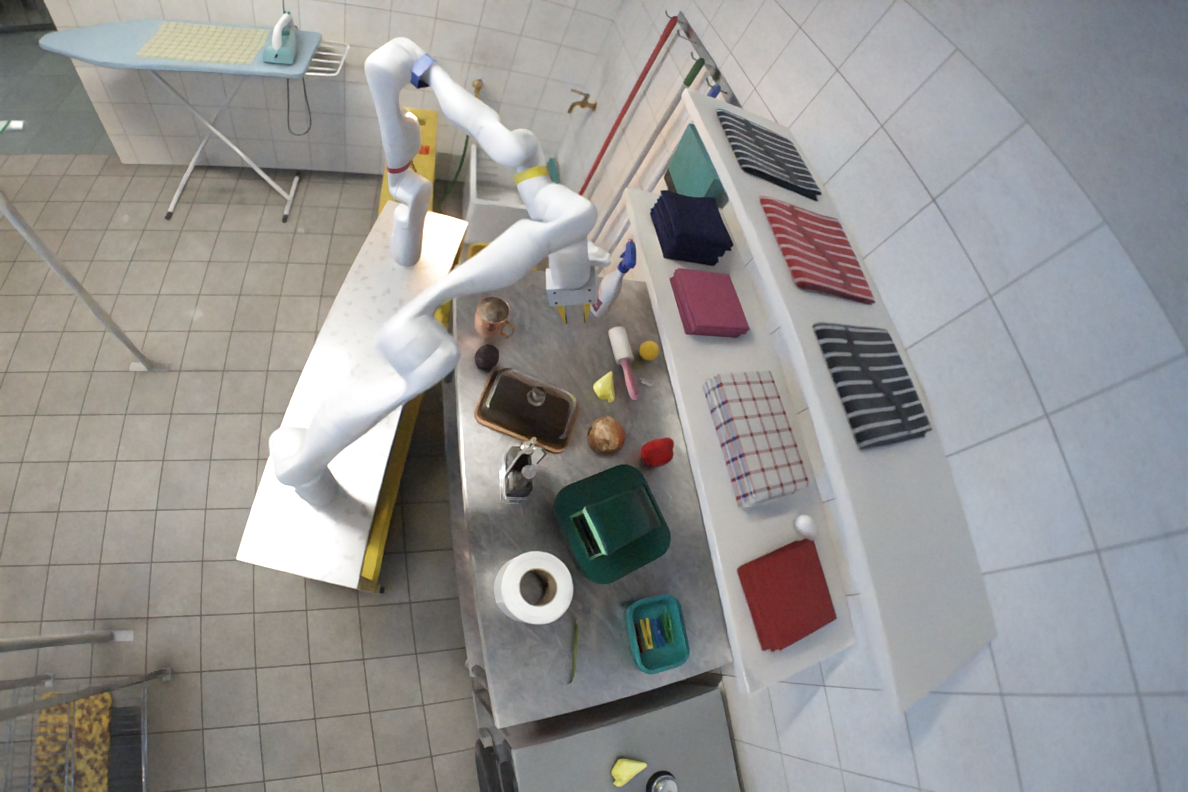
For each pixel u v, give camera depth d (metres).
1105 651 0.422
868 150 0.786
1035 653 0.506
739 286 1.095
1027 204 0.533
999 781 0.511
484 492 1.066
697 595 1.167
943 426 0.680
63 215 1.508
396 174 1.070
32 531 1.087
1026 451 0.552
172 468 1.412
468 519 1.024
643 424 1.325
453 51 1.840
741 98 1.114
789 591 0.738
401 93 1.970
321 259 2.041
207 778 1.060
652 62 1.454
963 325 0.645
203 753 1.088
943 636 0.509
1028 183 0.527
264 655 1.314
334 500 1.018
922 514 0.585
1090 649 0.440
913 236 0.719
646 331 1.475
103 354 1.421
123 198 1.678
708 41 1.226
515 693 0.895
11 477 1.105
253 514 0.918
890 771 0.688
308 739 1.256
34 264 1.379
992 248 0.591
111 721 0.996
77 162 1.617
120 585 1.176
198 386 1.571
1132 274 0.416
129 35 1.134
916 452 0.637
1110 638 0.420
